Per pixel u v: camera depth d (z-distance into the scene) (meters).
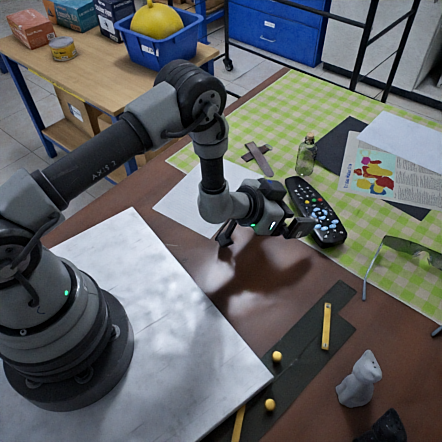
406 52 2.388
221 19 3.484
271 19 2.882
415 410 0.552
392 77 2.094
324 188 0.837
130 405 0.544
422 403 0.557
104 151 0.396
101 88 1.529
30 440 0.519
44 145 2.254
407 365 0.592
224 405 0.541
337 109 1.021
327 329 0.626
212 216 0.598
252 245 0.745
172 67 0.427
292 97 1.062
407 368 0.589
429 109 2.532
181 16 1.627
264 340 0.623
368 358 0.495
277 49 3.005
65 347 0.463
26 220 0.365
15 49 1.758
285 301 0.667
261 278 0.698
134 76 1.581
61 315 0.447
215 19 3.149
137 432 0.522
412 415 0.548
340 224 0.734
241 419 0.544
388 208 0.795
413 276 0.691
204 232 0.768
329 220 0.739
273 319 0.646
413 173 0.857
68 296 0.460
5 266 0.356
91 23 1.860
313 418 0.548
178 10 1.622
